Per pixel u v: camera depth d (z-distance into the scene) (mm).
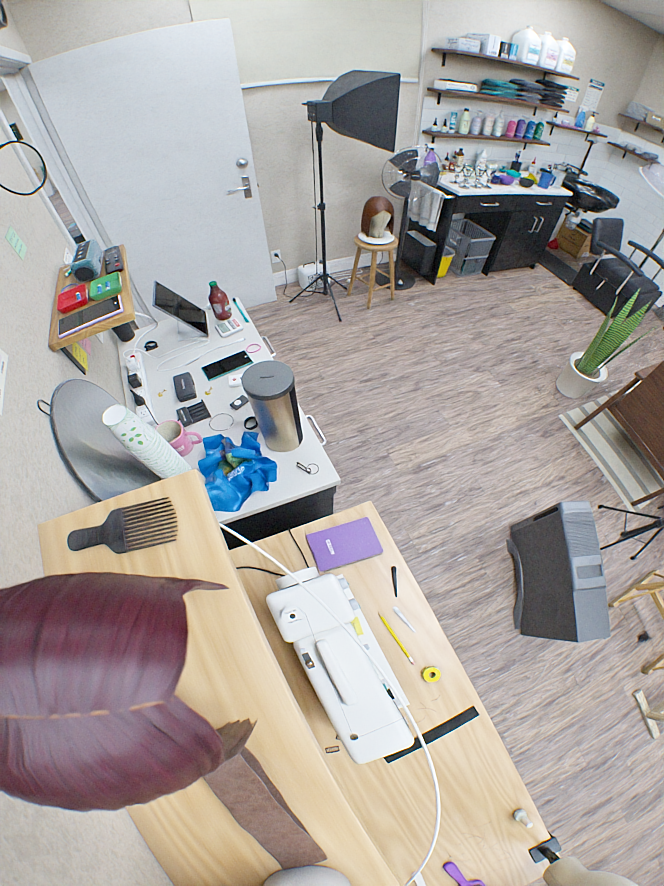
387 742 462
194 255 1977
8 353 489
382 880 199
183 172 1454
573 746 1120
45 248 743
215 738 146
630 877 594
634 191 2075
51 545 409
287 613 528
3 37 416
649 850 667
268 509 931
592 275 2312
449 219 2023
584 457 1847
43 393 576
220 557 398
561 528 1225
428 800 585
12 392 475
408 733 472
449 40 1020
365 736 470
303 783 272
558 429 1944
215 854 223
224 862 217
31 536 403
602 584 1081
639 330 2371
